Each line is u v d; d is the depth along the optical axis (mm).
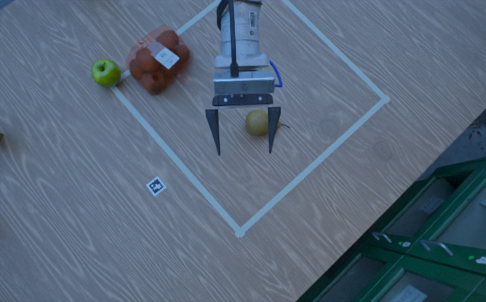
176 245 793
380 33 924
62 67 874
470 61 916
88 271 775
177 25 909
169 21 911
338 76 894
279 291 780
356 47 913
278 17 924
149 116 855
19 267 772
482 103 892
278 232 807
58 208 801
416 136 867
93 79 818
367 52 911
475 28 937
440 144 865
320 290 1121
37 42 886
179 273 781
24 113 846
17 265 772
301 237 806
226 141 848
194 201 815
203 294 773
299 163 843
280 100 875
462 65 913
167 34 795
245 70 530
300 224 812
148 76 809
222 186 825
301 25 921
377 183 839
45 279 768
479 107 889
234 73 432
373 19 932
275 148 848
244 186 827
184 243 795
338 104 878
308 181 834
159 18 912
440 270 708
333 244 805
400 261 871
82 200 807
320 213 819
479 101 893
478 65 914
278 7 930
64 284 767
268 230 807
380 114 876
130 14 911
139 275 777
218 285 778
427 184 1188
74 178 817
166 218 805
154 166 829
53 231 790
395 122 873
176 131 849
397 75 900
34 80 865
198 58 891
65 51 884
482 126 1634
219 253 793
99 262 780
